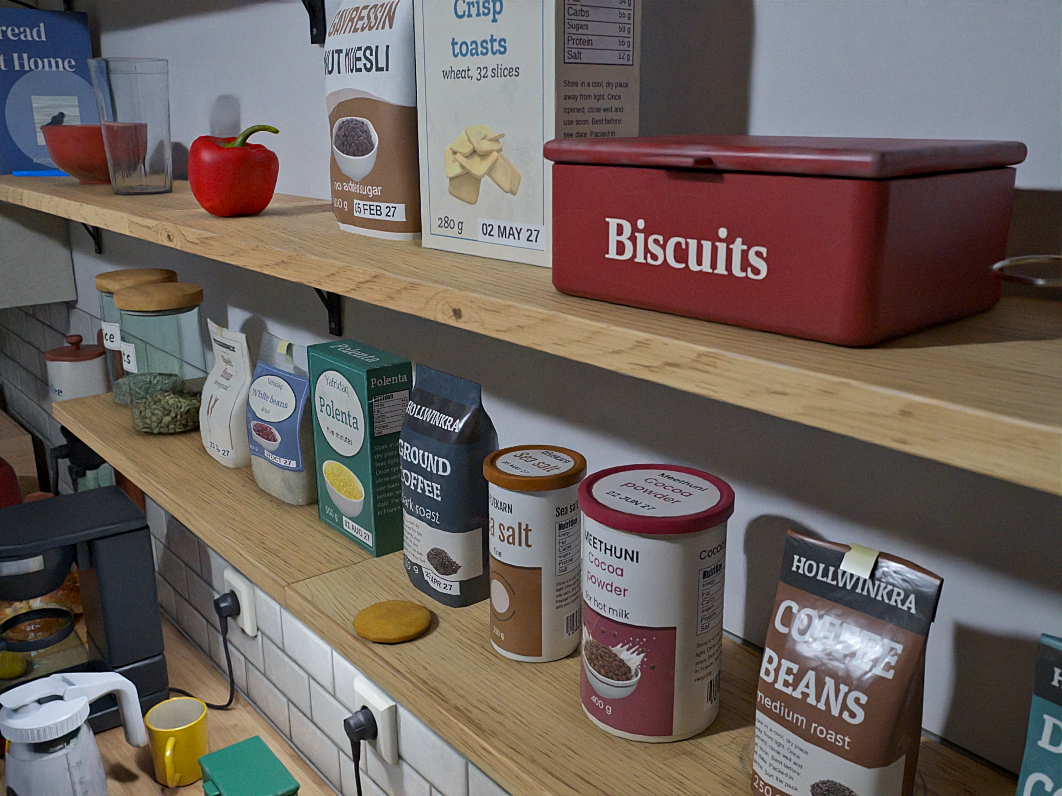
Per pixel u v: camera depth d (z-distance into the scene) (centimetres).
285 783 128.3
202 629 171.4
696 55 66.9
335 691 132.7
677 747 61.2
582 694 64.6
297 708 144.4
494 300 52.5
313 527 93.5
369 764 128.1
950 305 44.8
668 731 61.2
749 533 71.0
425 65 67.2
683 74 68.1
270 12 112.3
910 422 34.9
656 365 44.1
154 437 119.2
